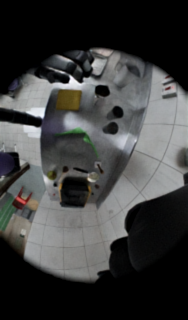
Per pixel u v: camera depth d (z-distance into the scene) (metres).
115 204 0.426
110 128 0.346
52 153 0.354
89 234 0.399
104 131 0.322
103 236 0.398
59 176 0.449
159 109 0.151
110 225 0.390
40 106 0.610
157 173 0.197
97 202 0.704
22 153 0.905
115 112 0.280
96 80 0.175
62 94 0.185
